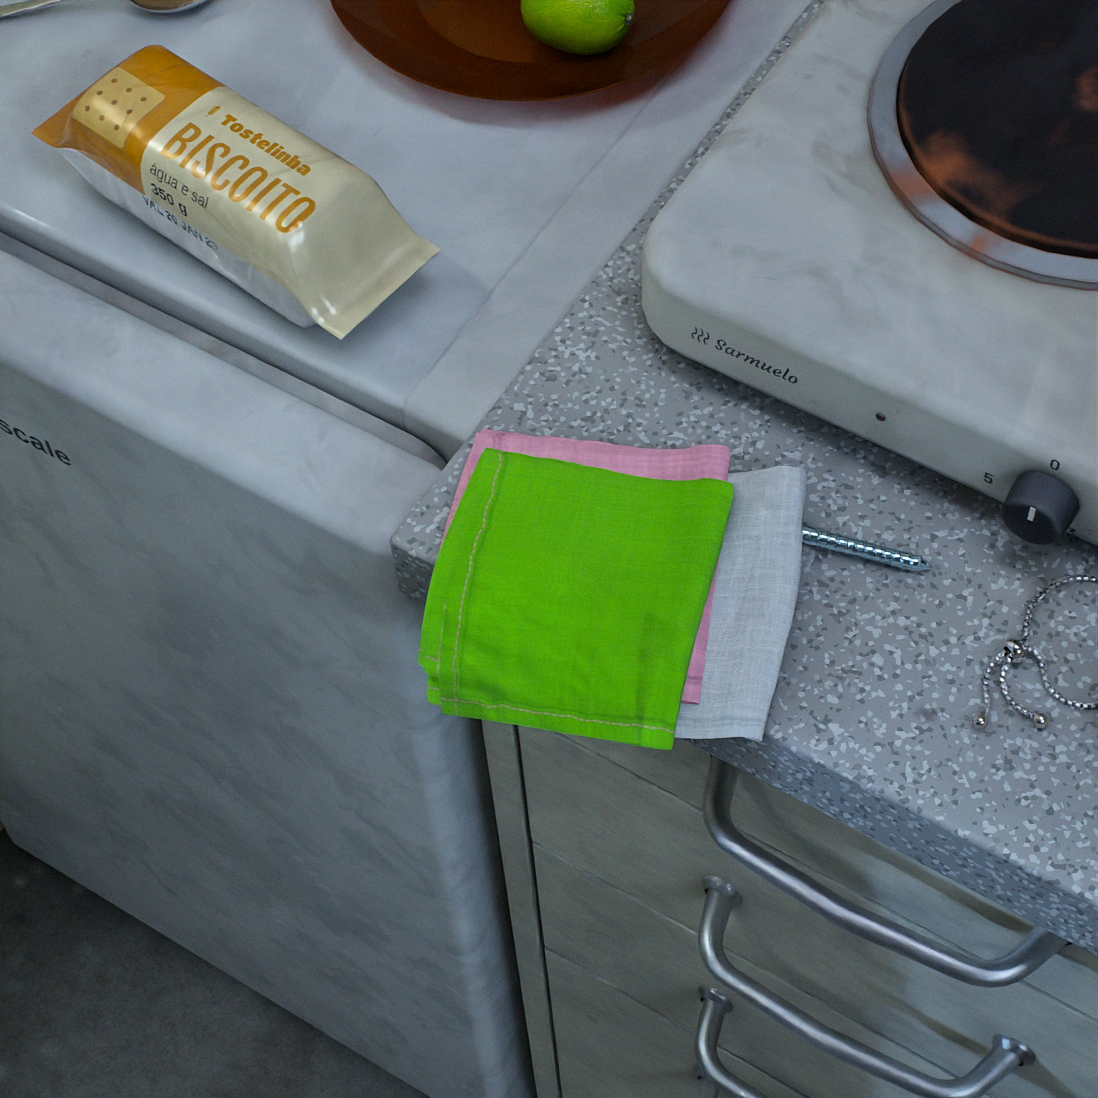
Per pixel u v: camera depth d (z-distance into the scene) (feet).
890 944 2.801
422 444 3.102
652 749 3.110
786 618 2.621
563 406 2.855
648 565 2.654
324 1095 5.355
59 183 3.336
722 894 3.331
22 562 3.846
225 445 3.064
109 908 5.656
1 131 3.403
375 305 3.053
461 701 2.678
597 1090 4.566
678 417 2.838
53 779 4.874
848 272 2.717
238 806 4.241
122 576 3.614
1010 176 2.749
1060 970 2.921
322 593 3.193
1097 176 2.743
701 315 2.729
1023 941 2.794
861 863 3.012
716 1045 3.691
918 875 2.941
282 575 3.226
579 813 3.449
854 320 2.674
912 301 2.688
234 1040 5.443
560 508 2.713
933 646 2.632
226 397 3.109
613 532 2.689
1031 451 2.574
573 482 2.733
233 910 4.868
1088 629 2.637
